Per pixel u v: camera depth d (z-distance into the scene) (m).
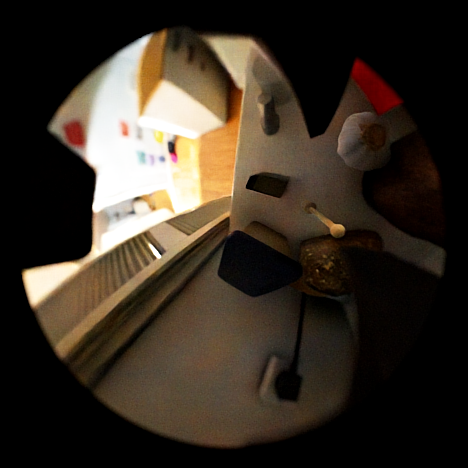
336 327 0.144
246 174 0.149
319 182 0.094
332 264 0.085
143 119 0.280
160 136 0.711
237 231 0.117
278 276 0.108
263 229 0.162
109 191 0.637
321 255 0.102
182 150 1.053
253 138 0.105
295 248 0.176
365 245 0.056
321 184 0.094
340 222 0.100
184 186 1.485
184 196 1.641
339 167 0.066
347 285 0.067
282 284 0.114
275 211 0.160
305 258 0.127
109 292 0.124
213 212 0.616
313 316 0.207
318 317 0.199
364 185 0.050
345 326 0.132
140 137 0.546
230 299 0.282
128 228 1.411
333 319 0.174
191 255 0.347
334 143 0.053
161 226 0.404
